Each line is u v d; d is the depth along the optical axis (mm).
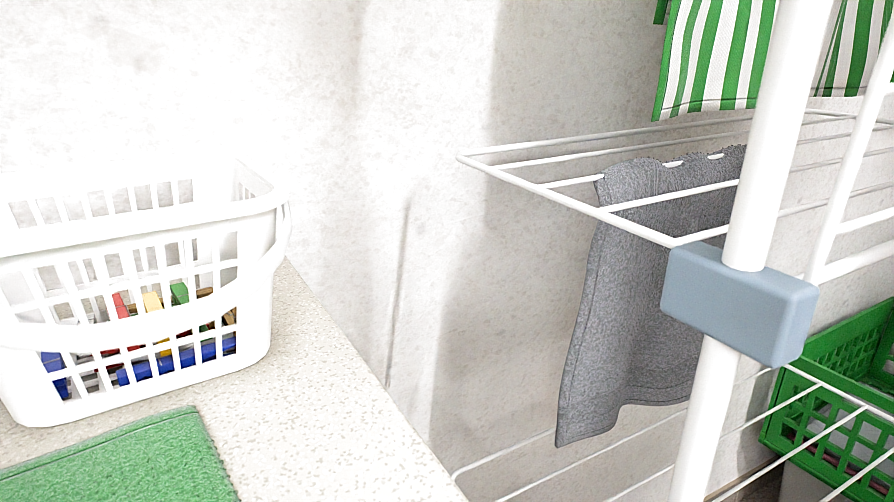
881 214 281
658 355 574
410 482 283
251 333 363
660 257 533
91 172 389
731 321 271
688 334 599
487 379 786
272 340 404
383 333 668
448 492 278
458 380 758
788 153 244
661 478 1149
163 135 478
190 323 246
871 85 230
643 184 475
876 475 1023
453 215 658
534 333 801
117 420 323
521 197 700
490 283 725
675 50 445
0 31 403
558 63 657
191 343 367
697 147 836
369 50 540
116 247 292
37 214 377
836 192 249
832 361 1263
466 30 584
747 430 1275
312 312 443
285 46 502
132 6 436
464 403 780
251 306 353
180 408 326
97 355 311
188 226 308
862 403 841
